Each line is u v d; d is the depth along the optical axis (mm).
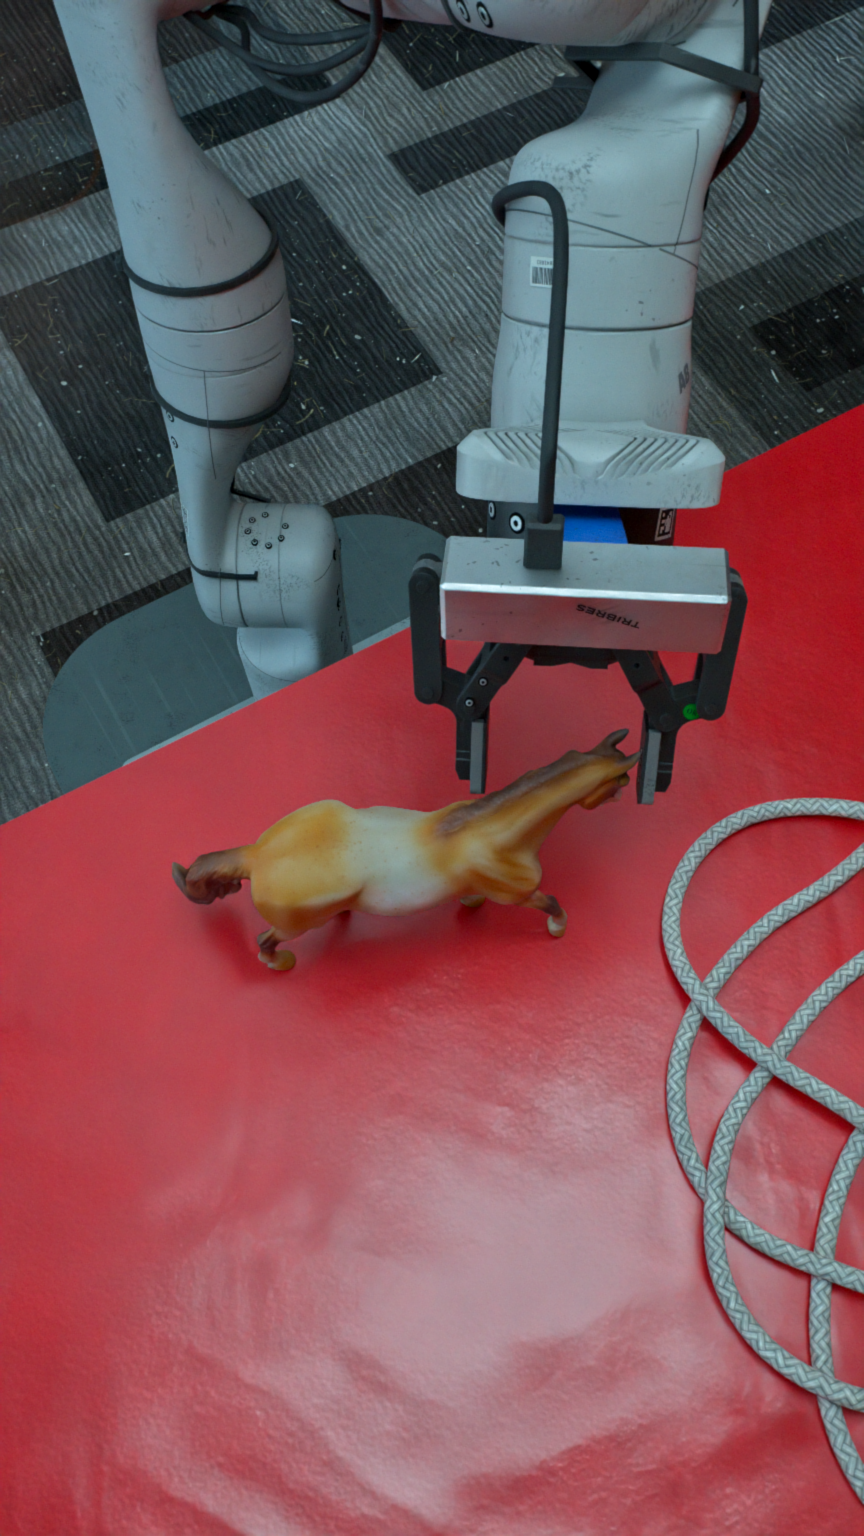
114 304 1868
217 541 881
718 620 390
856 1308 587
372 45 497
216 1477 564
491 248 1899
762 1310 588
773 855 685
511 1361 581
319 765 716
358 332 1833
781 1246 584
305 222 1933
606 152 414
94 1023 654
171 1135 628
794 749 713
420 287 1868
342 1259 601
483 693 532
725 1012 630
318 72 583
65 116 2046
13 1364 586
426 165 1979
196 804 707
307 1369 582
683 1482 559
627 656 512
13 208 1959
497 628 402
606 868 684
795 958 660
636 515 468
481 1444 567
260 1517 557
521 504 473
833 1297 589
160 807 707
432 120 2023
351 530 1312
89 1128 631
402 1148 623
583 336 437
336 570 919
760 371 1782
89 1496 562
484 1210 609
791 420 1742
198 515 854
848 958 659
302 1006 655
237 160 1995
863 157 1960
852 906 671
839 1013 647
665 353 446
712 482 421
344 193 1958
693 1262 597
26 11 2160
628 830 694
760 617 751
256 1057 644
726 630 508
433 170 1974
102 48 614
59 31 2136
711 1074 635
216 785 712
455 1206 610
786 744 714
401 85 2061
